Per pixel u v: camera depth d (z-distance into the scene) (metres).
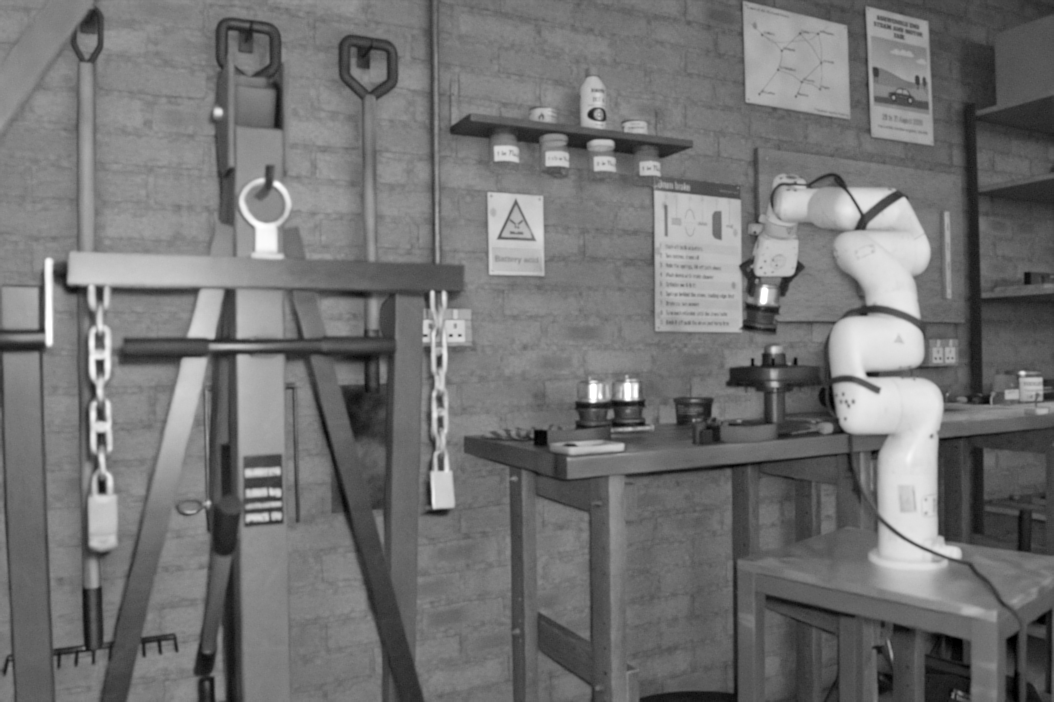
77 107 1.635
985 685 1.131
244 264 1.087
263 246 1.110
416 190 1.949
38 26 0.707
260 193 1.123
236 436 1.152
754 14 2.402
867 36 2.609
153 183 1.698
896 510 1.377
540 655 2.075
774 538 2.416
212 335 1.143
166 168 1.709
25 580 1.360
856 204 1.544
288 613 1.172
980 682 1.136
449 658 1.968
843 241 1.495
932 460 1.370
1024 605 1.199
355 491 1.229
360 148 1.891
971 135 2.793
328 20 1.862
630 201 2.210
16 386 1.325
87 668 1.628
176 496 1.710
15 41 1.585
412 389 1.625
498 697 2.023
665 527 2.246
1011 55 2.711
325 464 1.846
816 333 2.498
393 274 1.177
